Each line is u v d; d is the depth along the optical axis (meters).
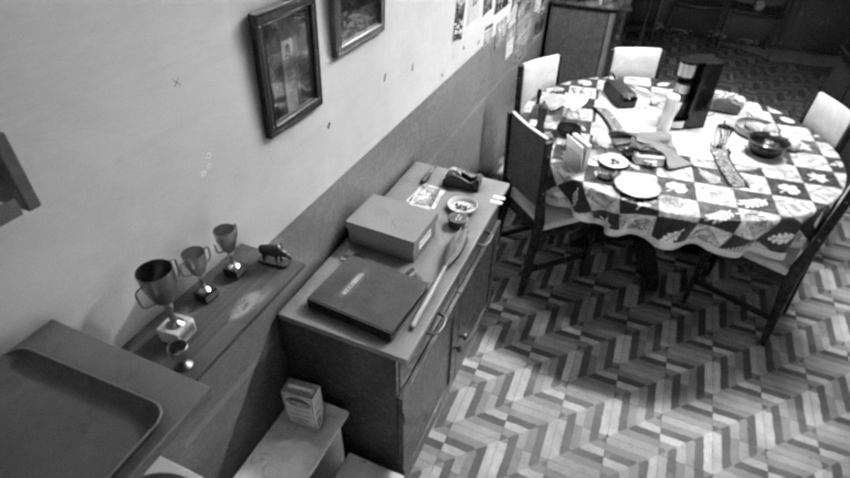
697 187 2.271
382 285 1.619
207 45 1.068
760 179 2.336
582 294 2.814
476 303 2.298
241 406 1.534
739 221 2.081
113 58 0.888
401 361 1.451
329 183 1.671
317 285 1.664
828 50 5.991
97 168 0.913
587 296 2.802
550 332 2.596
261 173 1.338
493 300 2.762
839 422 2.233
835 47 5.953
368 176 1.920
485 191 2.119
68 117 0.843
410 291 1.601
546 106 2.517
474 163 3.272
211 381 1.370
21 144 0.788
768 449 2.127
